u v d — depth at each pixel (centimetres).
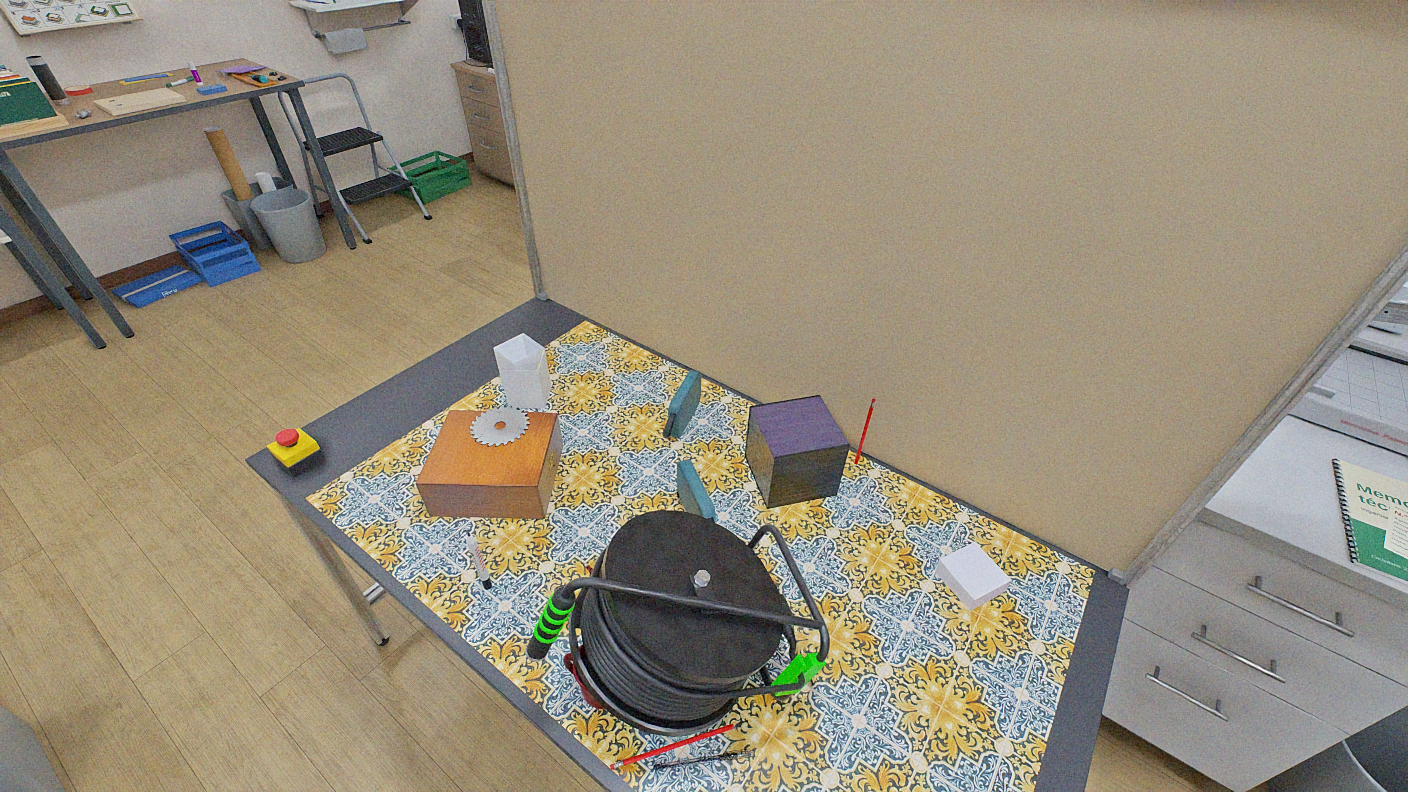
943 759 92.4
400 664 180.5
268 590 196.6
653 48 116.4
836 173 108.1
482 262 352.7
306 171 361.5
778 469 118.6
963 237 100.9
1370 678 120.3
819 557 118.2
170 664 178.3
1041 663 104.0
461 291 329.5
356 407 144.7
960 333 110.3
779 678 91.9
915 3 87.5
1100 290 93.0
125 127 300.9
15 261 289.4
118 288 315.2
